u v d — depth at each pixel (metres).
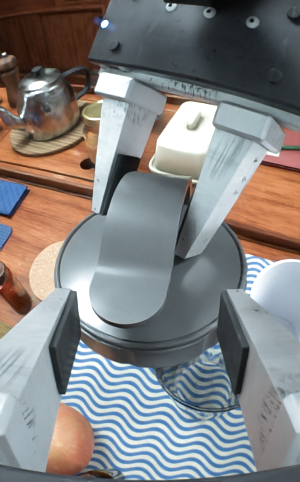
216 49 0.130
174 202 0.144
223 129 0.133
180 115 0.557
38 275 0.443
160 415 0.342
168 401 0.351
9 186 0.549
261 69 0.122
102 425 0.336
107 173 0.168
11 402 0.054
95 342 0.145
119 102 0.159
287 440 0.053
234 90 0.129
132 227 0.139
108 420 0.339
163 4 0.139
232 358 0.096
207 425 0.332
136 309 0.124
